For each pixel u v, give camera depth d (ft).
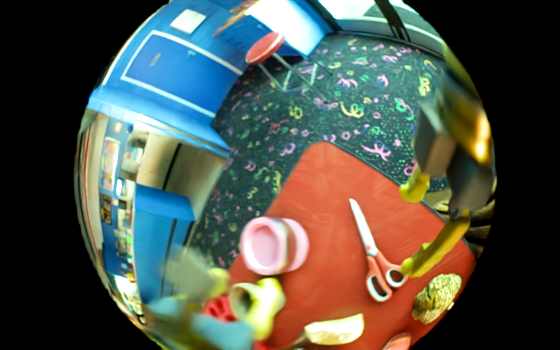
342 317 0.852
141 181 11.017
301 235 1.236
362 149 3.588
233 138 6.926
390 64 3.372
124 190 10.226
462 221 0.205
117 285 8.793
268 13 3.694
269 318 0.410
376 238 0.915
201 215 7.250
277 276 1.271
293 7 3.854
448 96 0.182
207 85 7.830
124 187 10.165
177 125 5.358
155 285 7.415
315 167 1.313
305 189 1.322
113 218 11.233
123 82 4.360
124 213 12.230
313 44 5.285
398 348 0.295
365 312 0.774
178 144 12.133
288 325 1.061
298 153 4.666
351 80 4.107
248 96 7.167
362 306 0.807
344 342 0.669
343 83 4.255
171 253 7.300
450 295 0.334
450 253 0.547
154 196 6.715
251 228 1.242
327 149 1.284
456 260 0.488
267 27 4.131
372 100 3.623
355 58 4.146
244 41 6.066
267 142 5.536
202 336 0.205
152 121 4.257
